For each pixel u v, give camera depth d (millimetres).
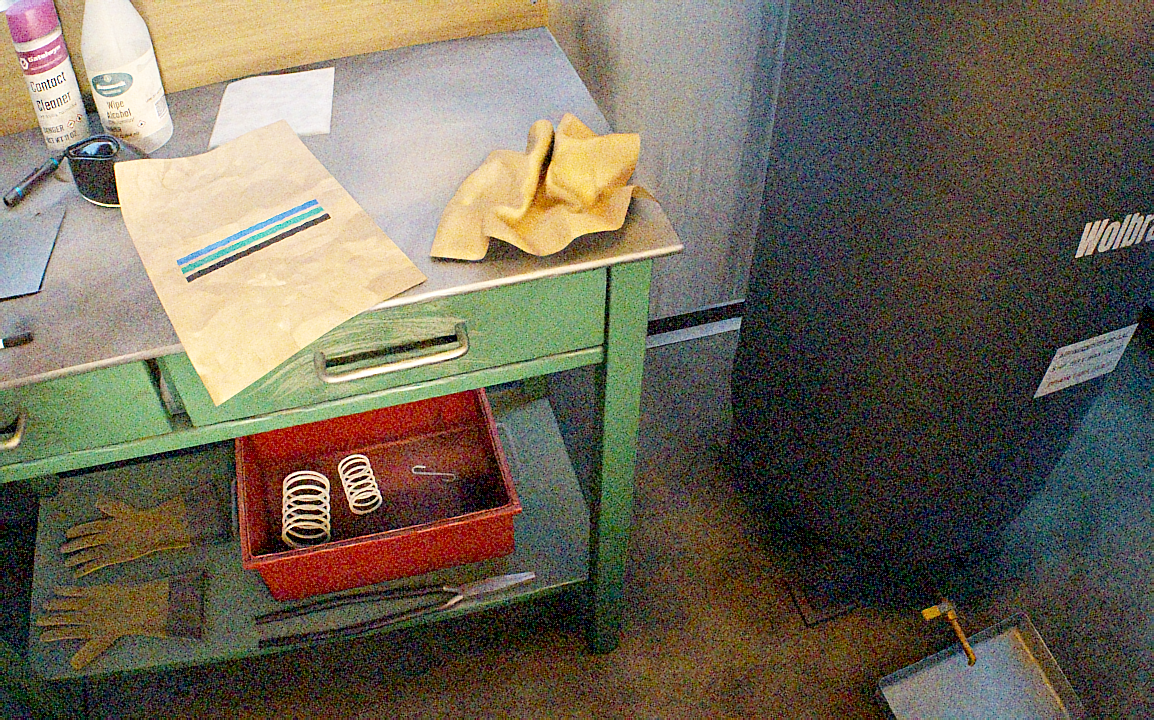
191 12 1018
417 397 924
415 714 1390
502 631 1511
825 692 1416
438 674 1446
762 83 1649
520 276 815
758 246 1293
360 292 793
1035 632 1423
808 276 1128
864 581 1575
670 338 2031
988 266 922
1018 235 884
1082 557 1583
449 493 1479
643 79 1572
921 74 840
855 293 1062
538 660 1471
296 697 1400
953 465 1147
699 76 1600
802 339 1186
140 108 931
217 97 1067
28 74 910
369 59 1126
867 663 1452
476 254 824
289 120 1006
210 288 797
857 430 1182
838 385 1163
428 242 848
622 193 845
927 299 992
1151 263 926
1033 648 1430
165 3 997
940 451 1136
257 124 998
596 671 1456
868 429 1167
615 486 1127
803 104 1036
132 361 742
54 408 782
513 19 1170
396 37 1137
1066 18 714
